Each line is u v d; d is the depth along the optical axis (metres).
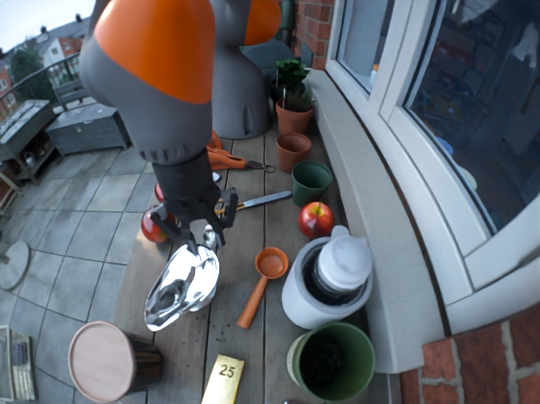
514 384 0.065
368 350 0.219
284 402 0.267
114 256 1.327
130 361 0.214
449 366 0.153
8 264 1.085
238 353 0.323
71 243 1.368
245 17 0.399
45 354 0.833
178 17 0.130
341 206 0.493
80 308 1.076
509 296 0.127
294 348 0.256
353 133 0.496
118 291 1.179
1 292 1.007
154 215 0.284
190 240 0.327
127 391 0.190
